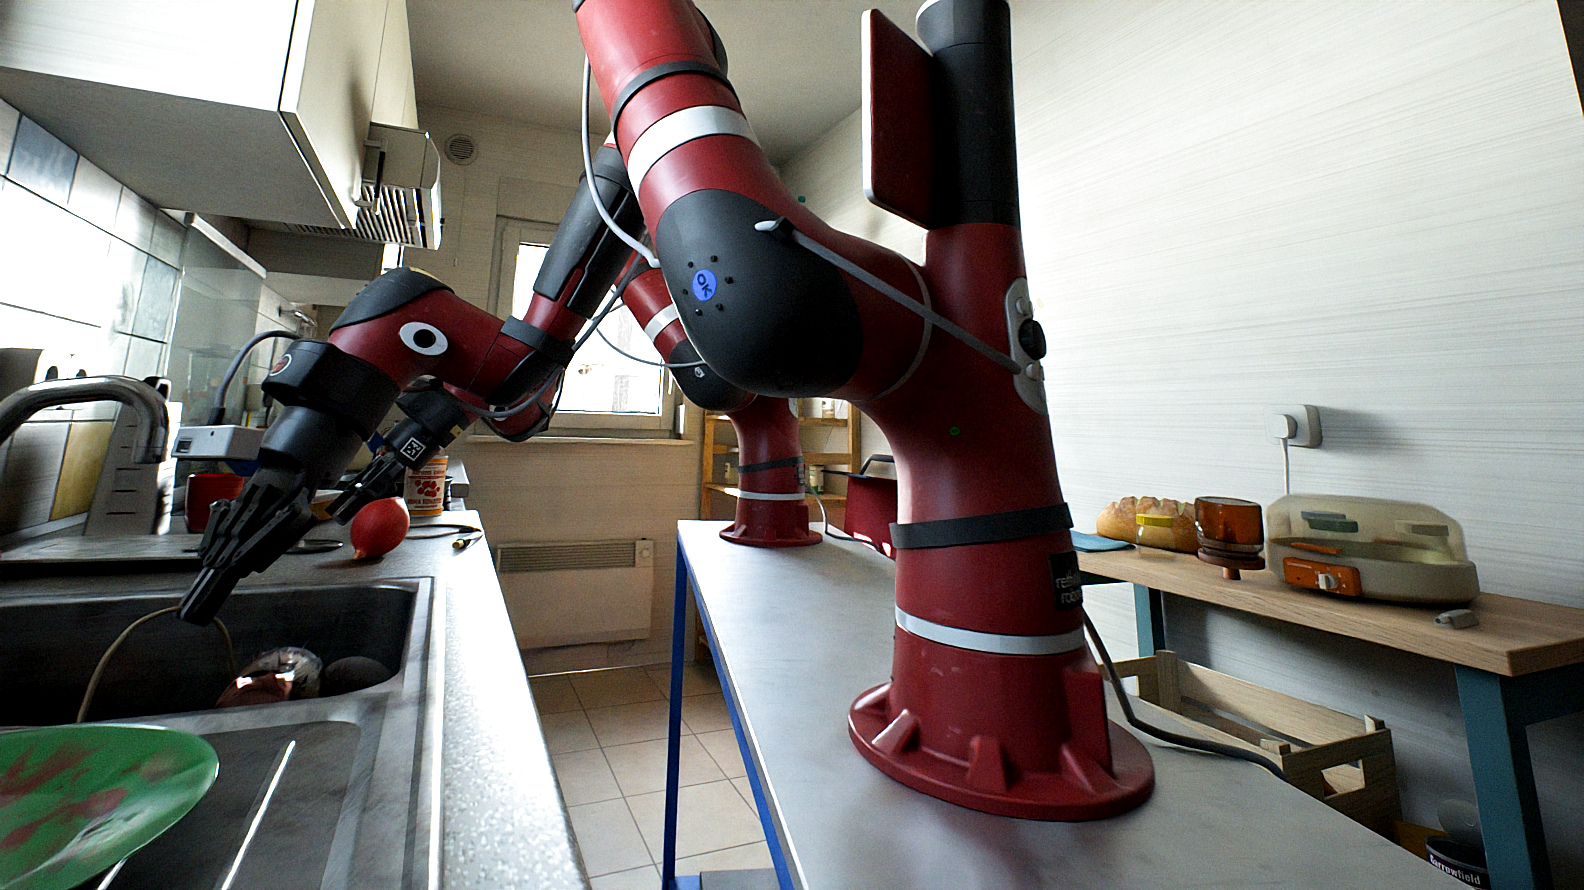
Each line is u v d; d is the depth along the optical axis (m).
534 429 1.206
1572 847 1.002
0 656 0.647
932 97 0.599
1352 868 0.375
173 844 0.314
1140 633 1.584
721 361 0.460
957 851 0.380
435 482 1.302
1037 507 0.492
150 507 0.986
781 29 2.507
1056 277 1.979
